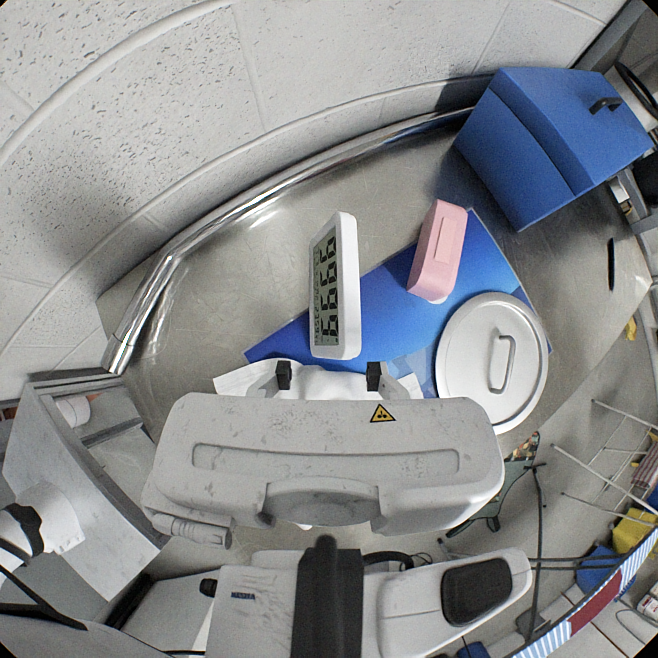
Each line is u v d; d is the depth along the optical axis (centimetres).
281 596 5.7
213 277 38.7
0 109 6.8
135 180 24.9
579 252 39.8
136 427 104.6
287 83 23.7
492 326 38.0
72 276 30.4
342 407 15.5
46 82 8.4
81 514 34.9
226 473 11.9
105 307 38.3
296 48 19.2
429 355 37.8
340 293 27.6
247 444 13.4
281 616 5.2
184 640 59.2
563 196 26.6
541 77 22.1
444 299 38.4
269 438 13.8
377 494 11.0
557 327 38.6
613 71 23.3
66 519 32.0
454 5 16.5
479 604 5.3
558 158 23.8
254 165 35.5
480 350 37.7
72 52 7.9
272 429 14.3
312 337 36.1
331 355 29.7
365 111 34.3
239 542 35.6
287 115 28.9
